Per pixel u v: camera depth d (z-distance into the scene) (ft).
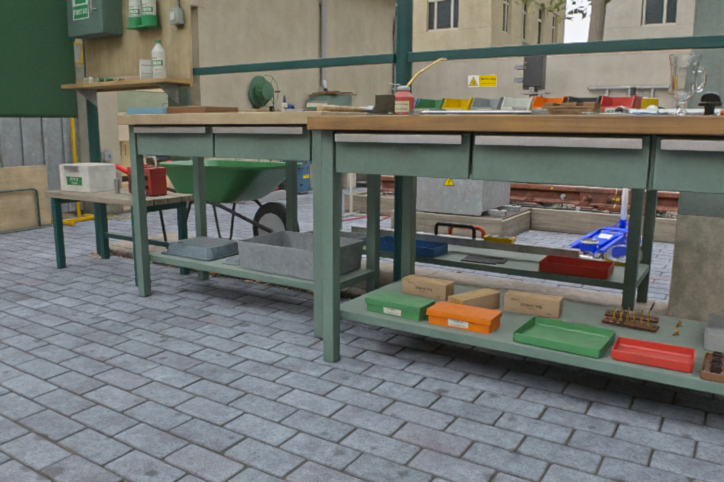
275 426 5.515
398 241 8.728
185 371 6.763
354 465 4.875
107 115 18.120
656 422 5.582
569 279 8.153
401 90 7.000
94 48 11.683
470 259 9.064
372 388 6.346
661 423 5.594
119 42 11.254
